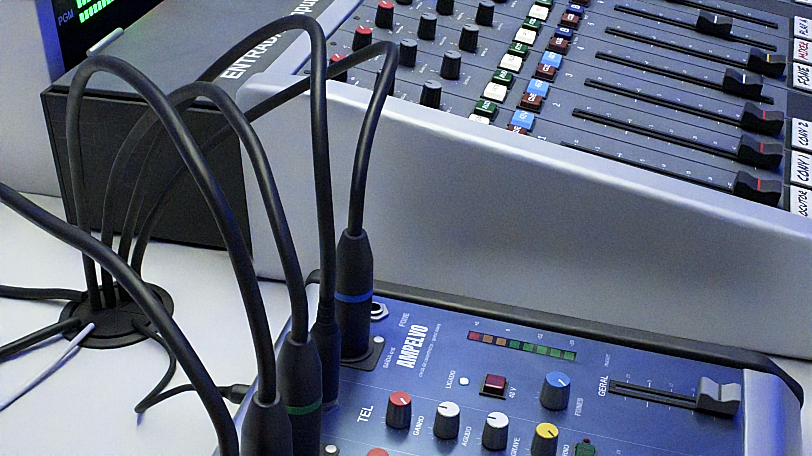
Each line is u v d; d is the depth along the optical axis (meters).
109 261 0.371
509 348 0.533
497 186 0.596
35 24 0.702
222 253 0.706
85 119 0.683
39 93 0.729
